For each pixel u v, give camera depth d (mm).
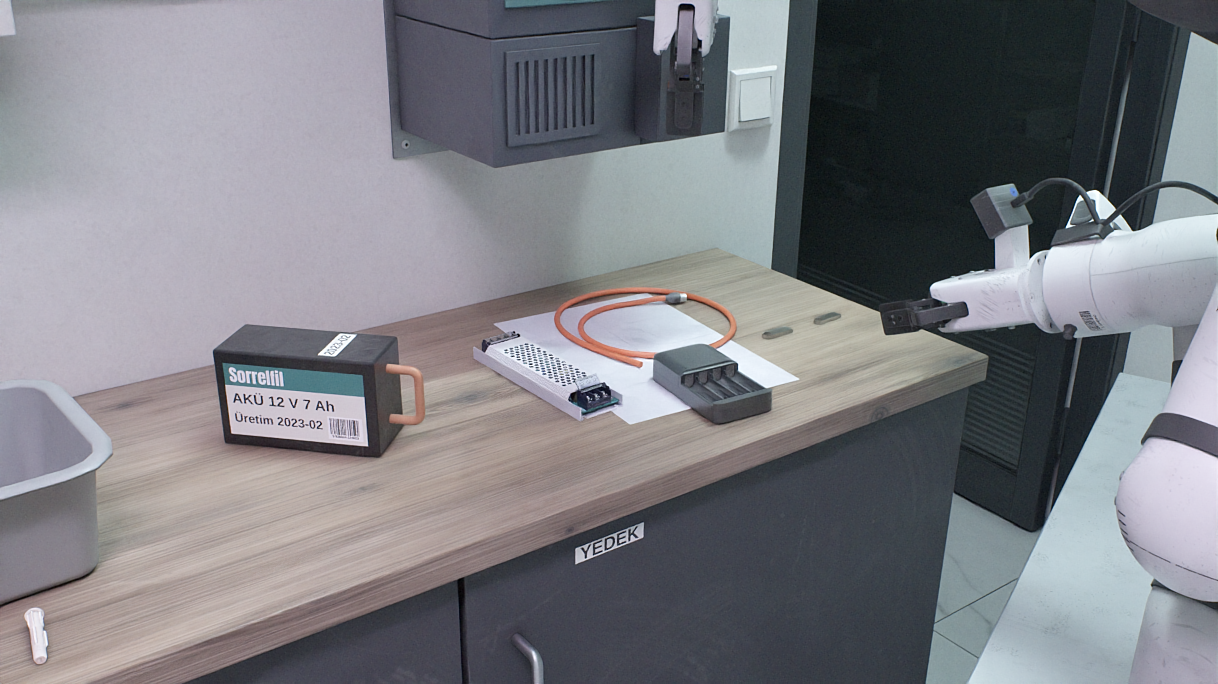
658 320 1389
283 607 860
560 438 1111
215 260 1219
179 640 823
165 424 1122
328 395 1049
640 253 1568
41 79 1066
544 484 1031
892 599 1379
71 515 856
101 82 1098
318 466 1053
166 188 1165
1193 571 660
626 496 1035
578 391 1155
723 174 1612
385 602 911
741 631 1221
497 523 971
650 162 1528
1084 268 999
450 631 977
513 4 1102
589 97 1189
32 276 1116
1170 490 661
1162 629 776
